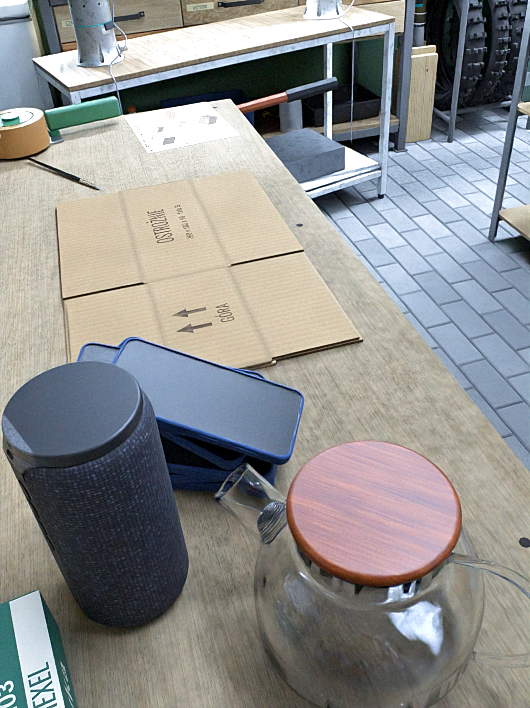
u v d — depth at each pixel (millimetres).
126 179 970
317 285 702
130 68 2009
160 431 468
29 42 2572
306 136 2751
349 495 335
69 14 2436
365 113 3107
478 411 550
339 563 304
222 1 2560
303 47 2226
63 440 318
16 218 891
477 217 2628
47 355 646
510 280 2260
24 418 332
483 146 3192
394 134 3379
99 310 689
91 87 1935
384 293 696
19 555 464
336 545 312
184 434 459
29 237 844
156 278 733
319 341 626
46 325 686
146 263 760
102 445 315
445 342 2014
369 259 2420
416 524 318
